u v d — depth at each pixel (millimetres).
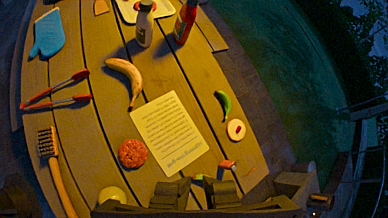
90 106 346
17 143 625
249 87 1522
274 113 1550
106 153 330
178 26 418
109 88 378
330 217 1217
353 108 3395
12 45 726
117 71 398
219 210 65
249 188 424
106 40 410
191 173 385
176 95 433
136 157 334
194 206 358
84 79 358
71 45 364
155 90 419
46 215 557
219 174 408
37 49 295
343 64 3369
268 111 1524
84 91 350
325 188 1604
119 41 424
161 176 359
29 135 249
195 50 504
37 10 326
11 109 401
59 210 225
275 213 62
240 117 485
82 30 390
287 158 1450
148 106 398
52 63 327
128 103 385
